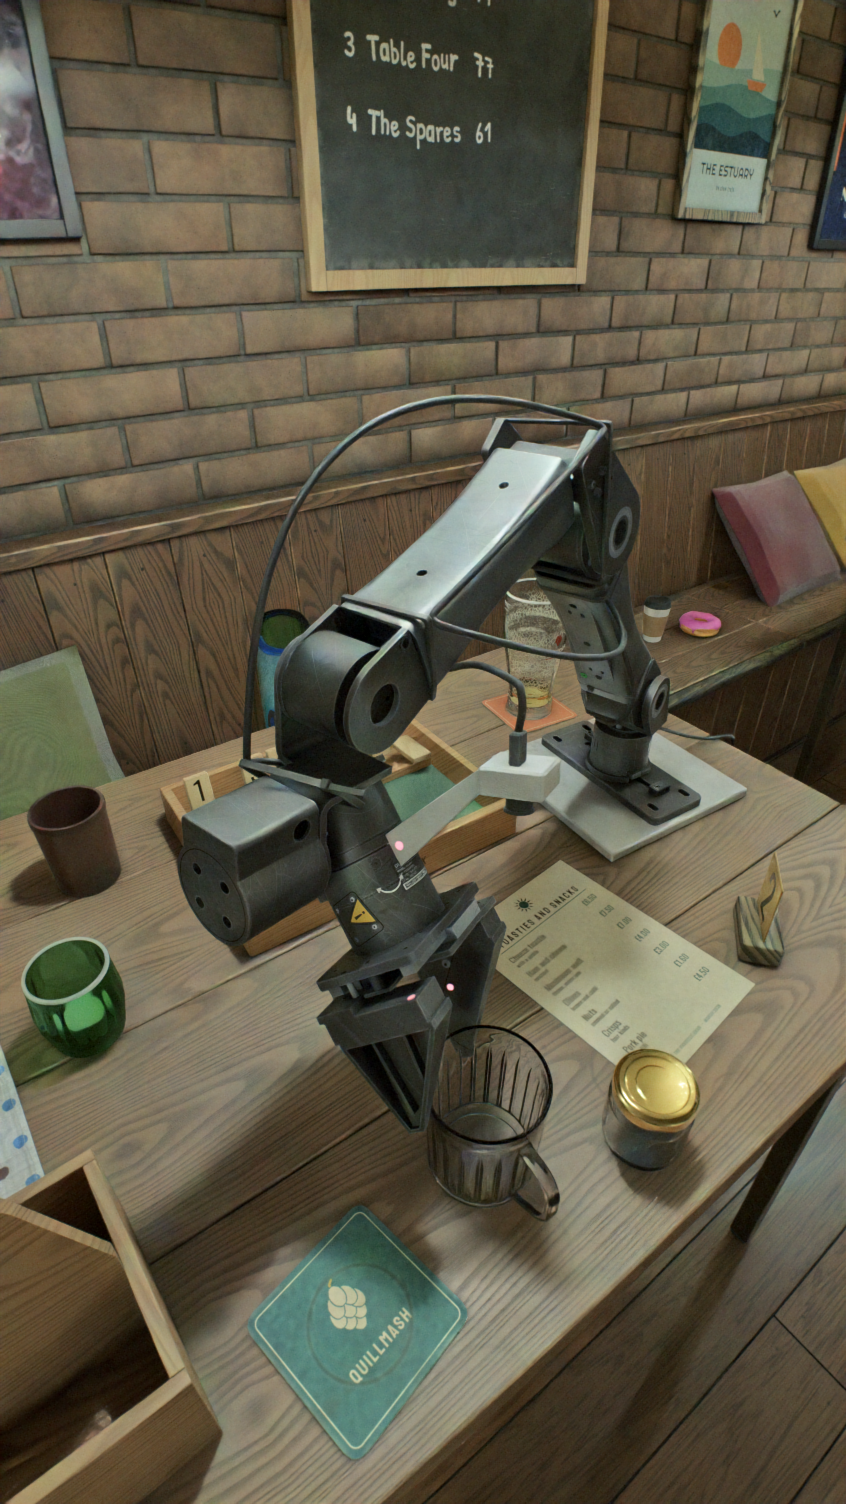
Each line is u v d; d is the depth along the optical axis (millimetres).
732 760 887
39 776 1102
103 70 951
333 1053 565
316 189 1154
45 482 1142
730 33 1476
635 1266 440
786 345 2065
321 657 394
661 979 618
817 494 2241
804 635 1872
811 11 1582
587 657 440
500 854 752
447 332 1428
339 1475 360
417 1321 416
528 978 621
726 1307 1039
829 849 752
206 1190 479
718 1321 1025
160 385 1172
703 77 1488
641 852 752
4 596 1127
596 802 802
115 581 1217
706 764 860
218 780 803
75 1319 360
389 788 831
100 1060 560
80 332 1074
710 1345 1001
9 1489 347
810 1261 1086
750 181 1694
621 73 1387
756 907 656
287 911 392
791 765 2172
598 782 823
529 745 896
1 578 1116
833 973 621
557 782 405
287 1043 572
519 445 513
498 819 750
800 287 1988
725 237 1742
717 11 1434
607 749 804
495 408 1577
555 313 1556
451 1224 461
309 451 1379
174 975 627
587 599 582
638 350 1749
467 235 1349
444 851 725
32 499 1138
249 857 363
